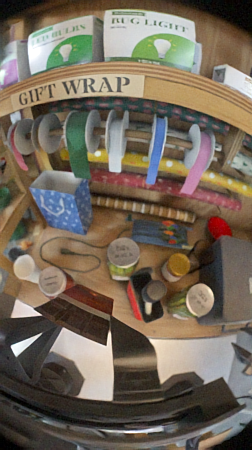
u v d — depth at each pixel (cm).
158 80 10.6
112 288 49.3
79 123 20.1
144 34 6.5
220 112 11.3
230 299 30.6
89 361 36.6
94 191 67.9
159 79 10.5
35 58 10.0
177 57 8.9
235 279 33.7
